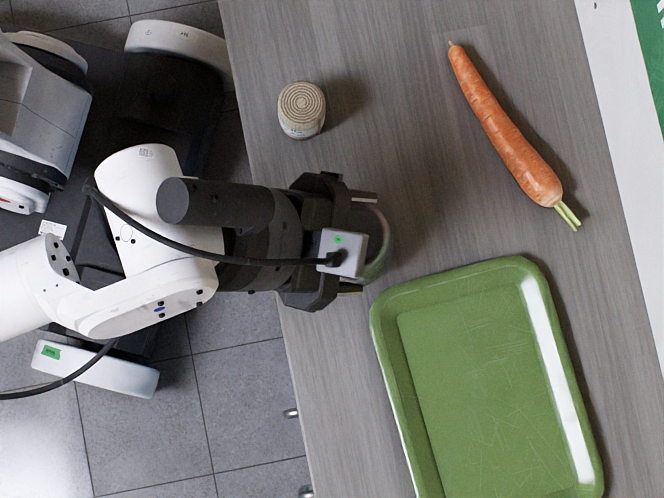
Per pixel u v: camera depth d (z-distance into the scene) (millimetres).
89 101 1464
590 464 1156
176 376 2016
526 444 1168
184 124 1863
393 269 1194
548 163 1210
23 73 1355
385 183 1206
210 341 2024
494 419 1171
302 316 1188
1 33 1290
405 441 1158
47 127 1398
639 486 1166
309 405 1176
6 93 1355
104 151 1878
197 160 1893
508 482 1163
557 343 1171
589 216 1202
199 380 2015
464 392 1174
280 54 1224
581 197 1205
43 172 1407
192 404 2009
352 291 1105
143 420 2006
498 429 1169
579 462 1159
